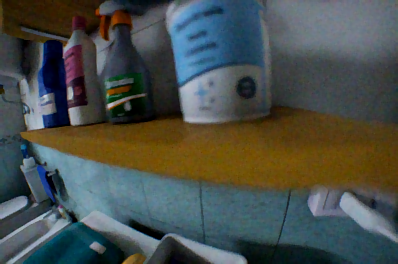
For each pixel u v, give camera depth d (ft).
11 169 3.412
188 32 0.337
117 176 1.453
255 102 0.331
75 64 0.748
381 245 0.553
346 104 0.540
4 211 2.543
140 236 1.115
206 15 0.299
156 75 1.001
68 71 0.780
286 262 0.796
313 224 0.686
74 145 0.351
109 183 1.565
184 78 0.393
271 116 0.375
